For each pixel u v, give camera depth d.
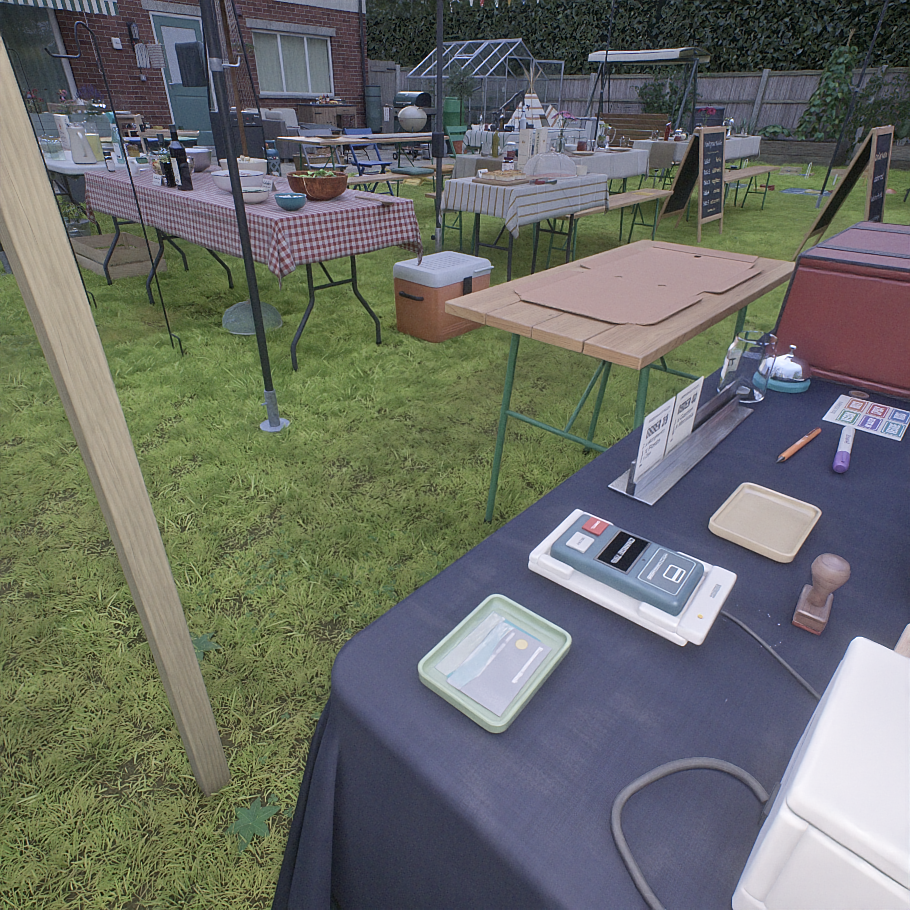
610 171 4.994
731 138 6.865
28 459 2.180
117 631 1.467
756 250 5.322
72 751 1.232
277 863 1.060
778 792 0.395
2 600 1.585
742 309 1.697
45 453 2.181
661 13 13.403
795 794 0.300
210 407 2.499
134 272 4.256
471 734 0.463
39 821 1.112
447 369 2.961
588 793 0.427
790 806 0.304
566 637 0.530
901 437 0.883
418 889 0.489
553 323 1.257
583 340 1.175
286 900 0.722
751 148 7.085
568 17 14.977
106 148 4.355
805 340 1.054
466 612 0.571
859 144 10.762
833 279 0.994
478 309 1.332
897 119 11.125
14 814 1.130
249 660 1.415
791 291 1.040
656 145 6.301
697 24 12.997
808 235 4.845
